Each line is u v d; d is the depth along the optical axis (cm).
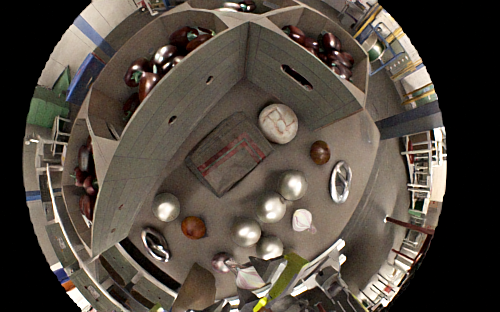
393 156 96.0
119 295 85.8
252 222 30.7
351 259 91.1
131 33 105.6
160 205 28.5
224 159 35.4
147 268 92.0
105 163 15.0
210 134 36.0
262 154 35.1
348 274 89.6
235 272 16.9
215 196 36.5
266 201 29.6
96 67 56.5
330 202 36.3
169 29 23.1
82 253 47.6
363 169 36.7
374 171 95.5
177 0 77.5
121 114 30.8
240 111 37.4
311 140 37.1
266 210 28.6
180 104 23.6
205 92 28.1
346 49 23.2
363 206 94.1
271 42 19.0
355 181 36.5
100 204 15.7
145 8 103.8
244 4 25.3
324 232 35.9
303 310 6.8
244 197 36.5
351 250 91.9
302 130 37.2
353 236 92.8
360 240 92.2
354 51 20.3
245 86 37.7
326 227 36.0
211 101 34.1
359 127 37.3
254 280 17.4
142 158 23.6
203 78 23.2
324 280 24.8
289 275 11.5
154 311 6.0
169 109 21.7
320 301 87.8
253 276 17.4
